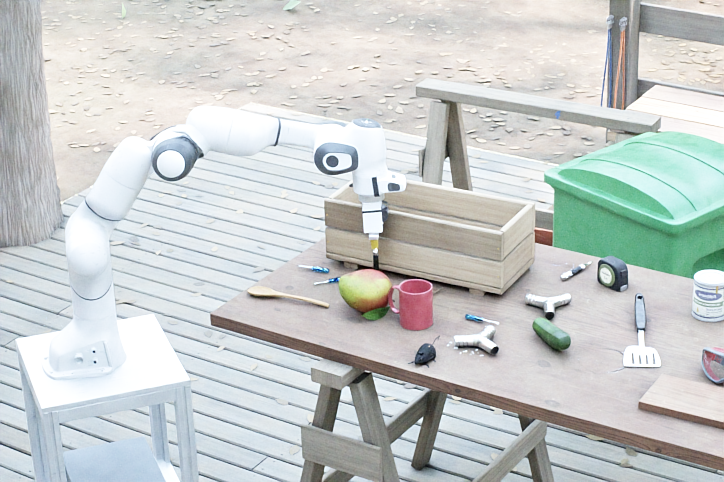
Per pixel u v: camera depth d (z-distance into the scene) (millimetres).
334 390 4079
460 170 5958
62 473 4238
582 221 4894
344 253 4373
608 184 4784
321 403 4090
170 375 4286
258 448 5068
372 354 3961
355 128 4114
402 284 4080
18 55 6170
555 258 4405
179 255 6329
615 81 6849
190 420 4311
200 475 4954
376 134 4117
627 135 5408
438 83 5766
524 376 3844
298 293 4263
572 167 4890
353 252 4358
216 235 6484
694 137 5030
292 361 5557
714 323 4047
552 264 4373
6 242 6432
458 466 4946
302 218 6606
